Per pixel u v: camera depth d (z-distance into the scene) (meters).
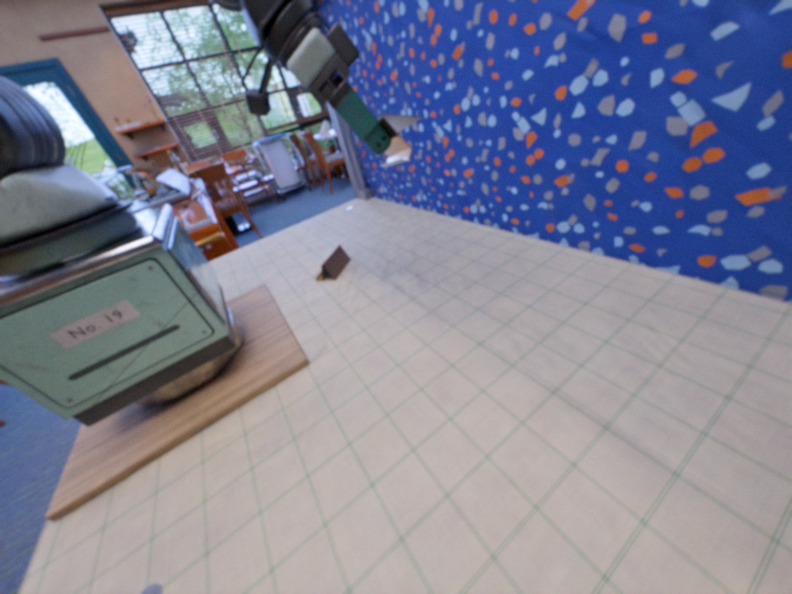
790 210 0.316
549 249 0.561
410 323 0.484
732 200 0.348
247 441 0.374
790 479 0.228
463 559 0.236
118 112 3.921
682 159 0.366
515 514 0.251
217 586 0.260
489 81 0.524
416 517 0.266
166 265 0.348
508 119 0.529
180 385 0.441
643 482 0.248
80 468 0.386
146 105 4.037
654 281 0.429
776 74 0.283
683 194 0.381
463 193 0.717
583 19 0.379
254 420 0.399
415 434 0.329
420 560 0.241
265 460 0.347
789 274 0.339
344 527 0.273
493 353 0.394
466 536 0.247
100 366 0.347
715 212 0.365
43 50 3.420
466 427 0.321
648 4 0.328
